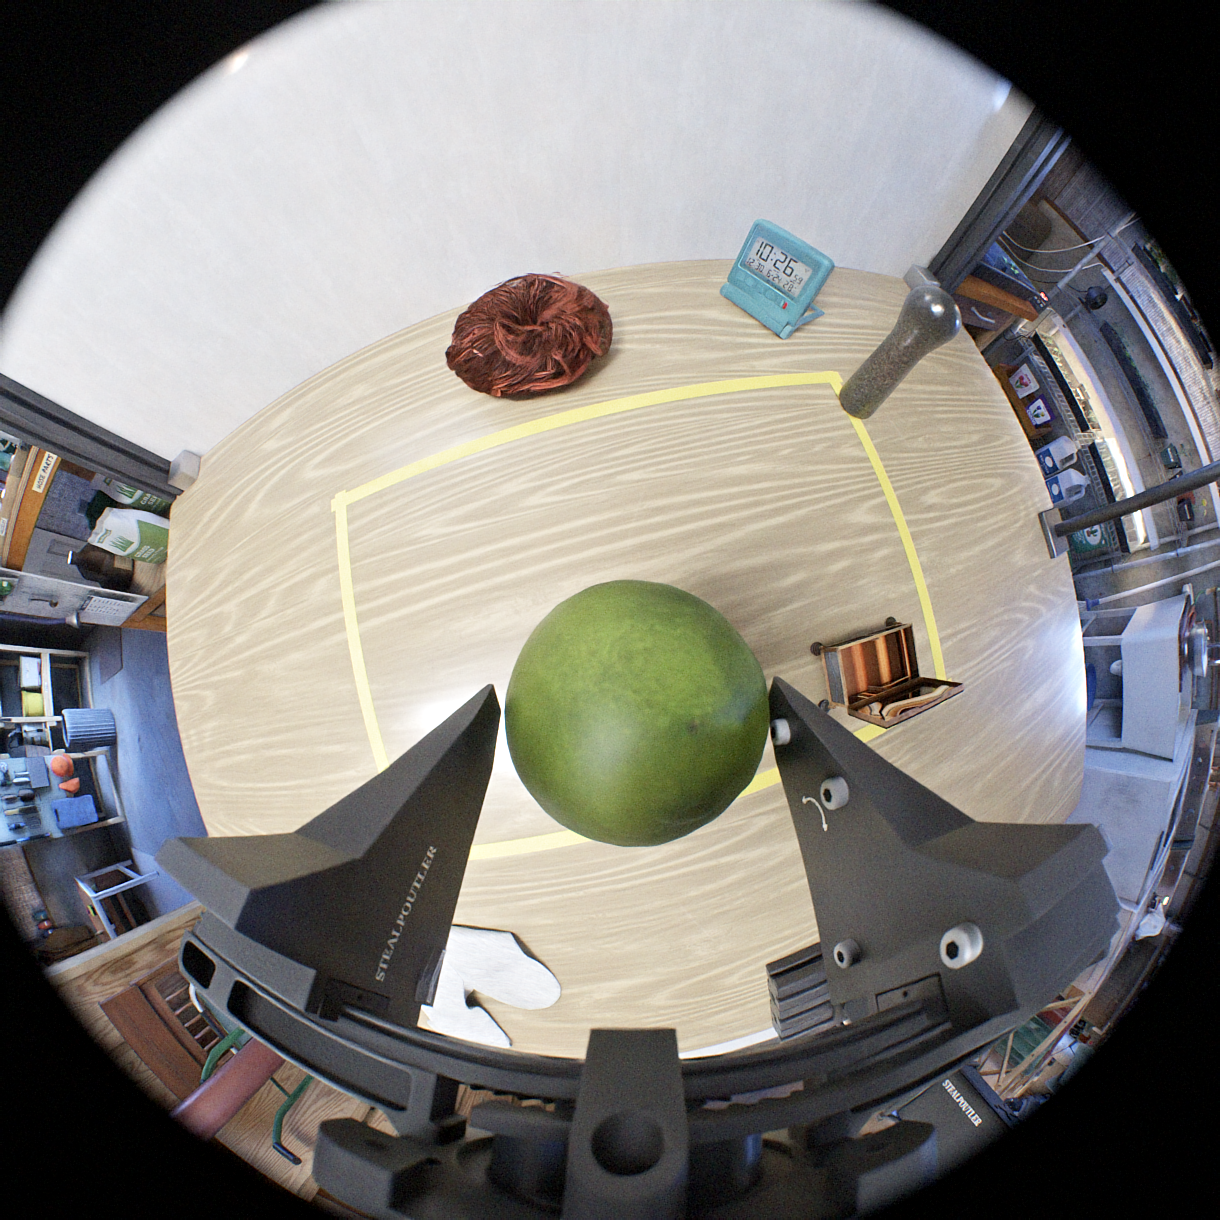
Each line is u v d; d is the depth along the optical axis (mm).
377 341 321
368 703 278
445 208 197
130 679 1273
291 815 269
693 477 287
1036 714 245
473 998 242
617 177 202
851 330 302
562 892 256
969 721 253
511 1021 237
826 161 160
